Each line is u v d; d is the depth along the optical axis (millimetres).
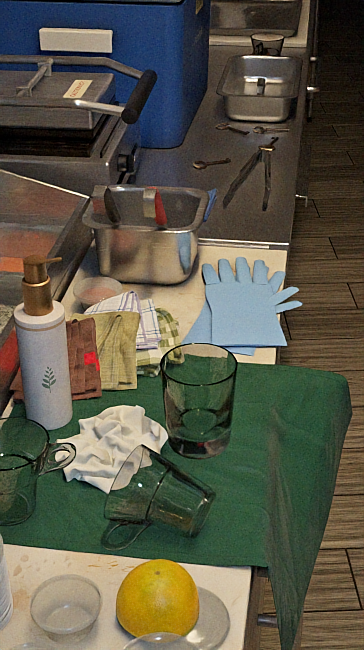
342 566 2118
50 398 1047
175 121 1821
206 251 1462
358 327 3012
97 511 954
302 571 1052
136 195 1429
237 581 873
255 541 914
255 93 2152
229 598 855
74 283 1375
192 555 900
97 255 1364
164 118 1811
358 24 6473
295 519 1069
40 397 1045
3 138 1550
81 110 1500
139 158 1808
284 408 1127
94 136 1563
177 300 1330
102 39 1722
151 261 1338
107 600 854
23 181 1475
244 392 1133
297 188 1924
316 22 4462
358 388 2719
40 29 1735
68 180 1510
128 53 1752
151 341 1171
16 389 1119
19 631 825
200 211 1347
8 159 1507
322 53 5837
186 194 1416
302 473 1096
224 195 1651
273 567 933
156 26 1716
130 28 1726
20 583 873
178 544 913
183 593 806
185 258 1339
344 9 6866
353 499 2310
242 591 863
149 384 1148
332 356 2866
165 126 1820
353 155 4325
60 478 998
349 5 6977
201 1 1920
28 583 873
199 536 922
